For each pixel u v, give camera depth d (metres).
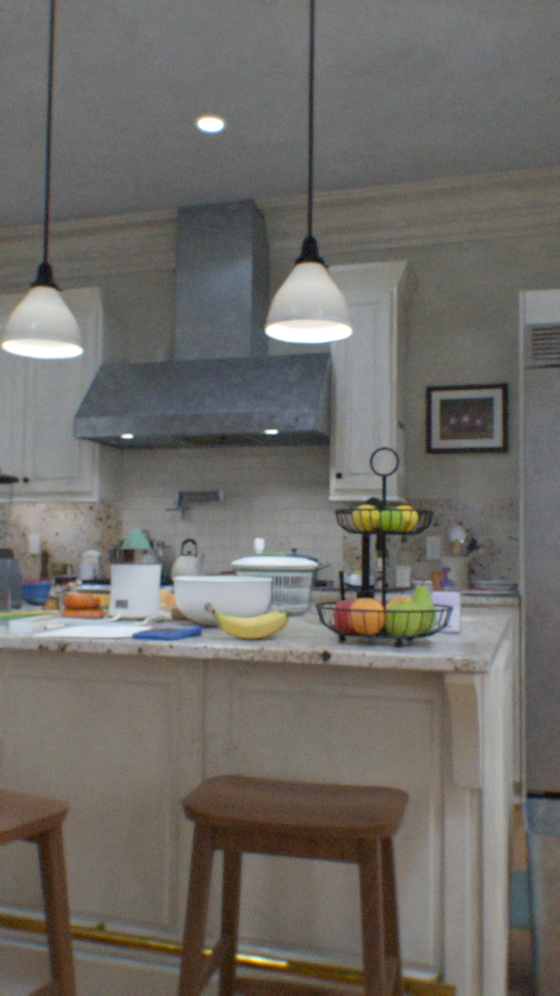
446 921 1.849
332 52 3.257
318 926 1.930
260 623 1.848
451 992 1.771
